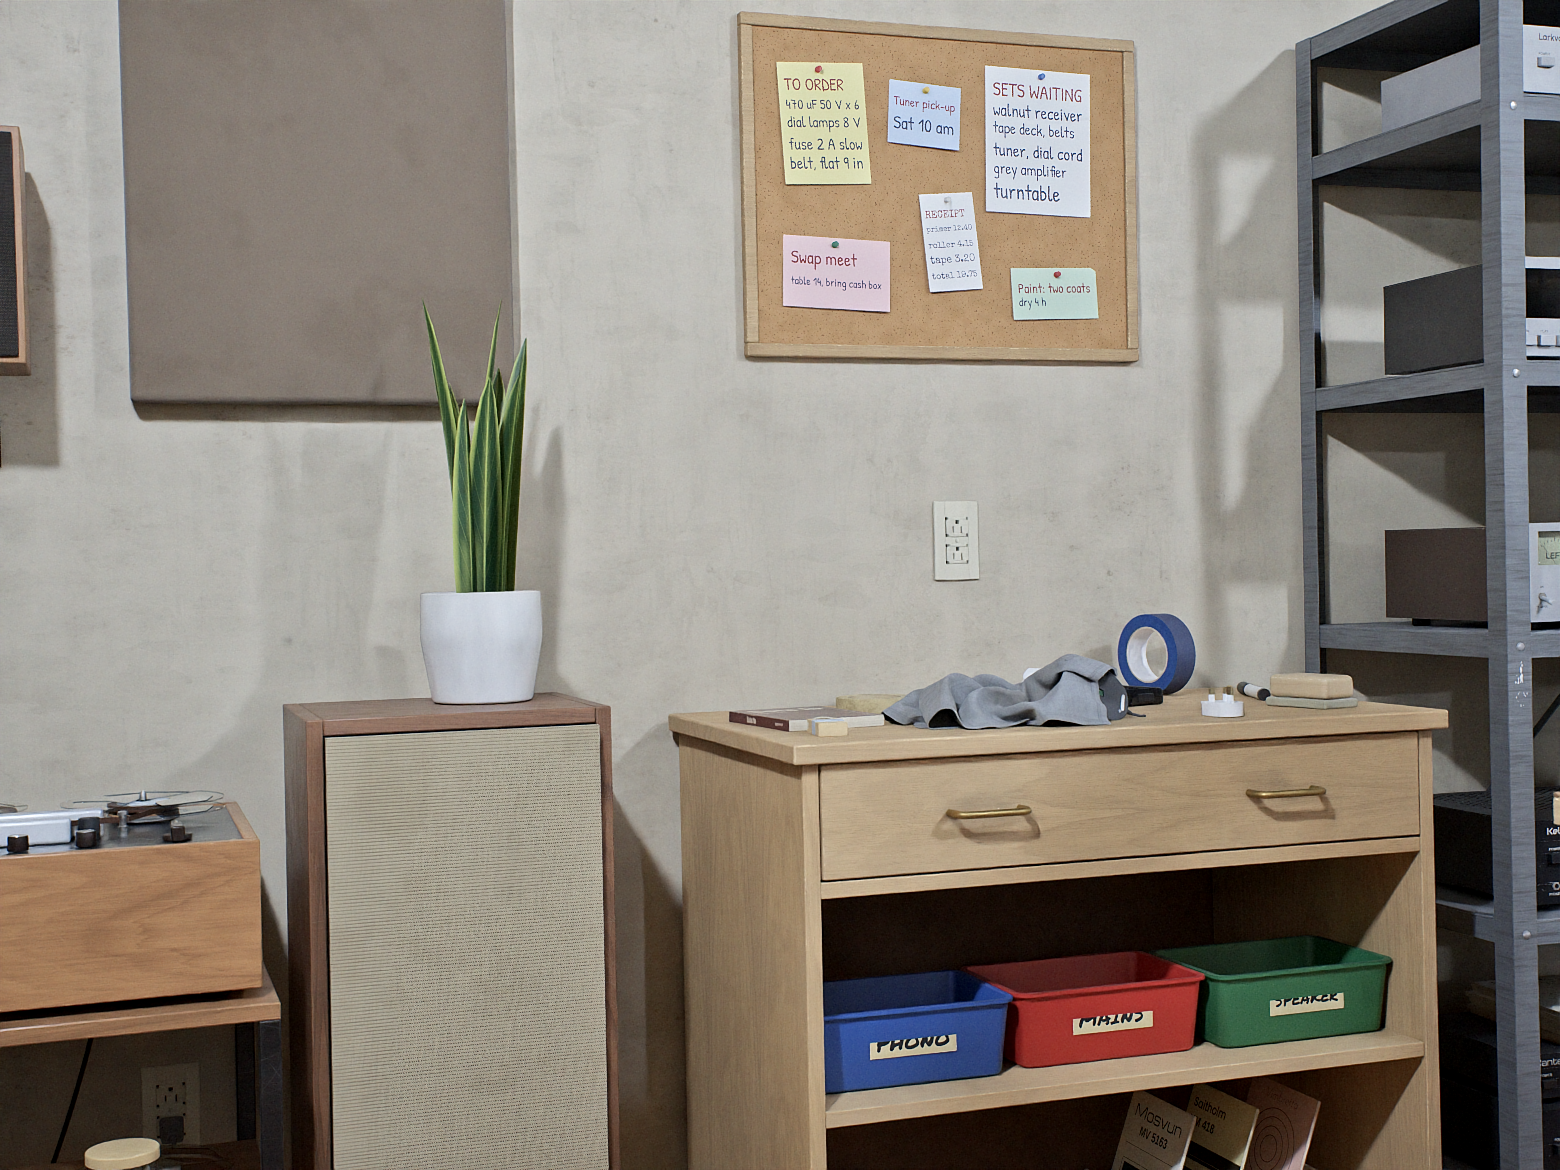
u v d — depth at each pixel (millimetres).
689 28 2687
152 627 2458
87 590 2432
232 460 2489
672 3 2679
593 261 2644
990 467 2840
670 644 2681
